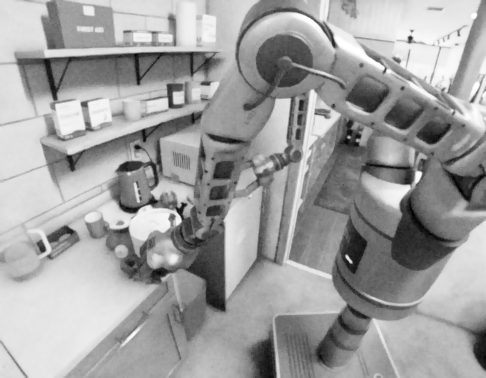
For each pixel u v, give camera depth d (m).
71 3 0.704
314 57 0.255
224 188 0.490
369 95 0.306
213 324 1.571
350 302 0.774
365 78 0.293
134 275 0.836
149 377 0.968
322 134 2.485
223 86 0.316
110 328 0.664
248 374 1.290
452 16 4.525
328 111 3.282
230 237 1.484
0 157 0.747
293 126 1.108
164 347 1.028
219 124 0.347
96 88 1.018
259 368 1.325
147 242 0.670
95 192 1.159
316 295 1.822
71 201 1.047
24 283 0.737
